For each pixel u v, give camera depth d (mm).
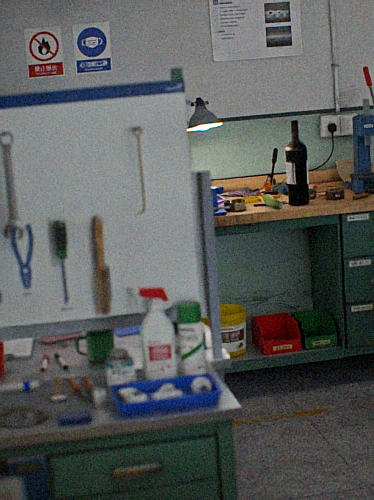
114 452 3160
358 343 5735
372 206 5588
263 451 5061
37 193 3357
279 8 5932
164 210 3436
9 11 5688
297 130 5518
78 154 3359
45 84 5787
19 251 3377
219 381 3392
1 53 5718
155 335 3405
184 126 3402
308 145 6097
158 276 3469
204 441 3203
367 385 5774
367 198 5634
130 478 3182
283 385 5860
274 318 5934
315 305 6140
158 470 3166
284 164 6092
